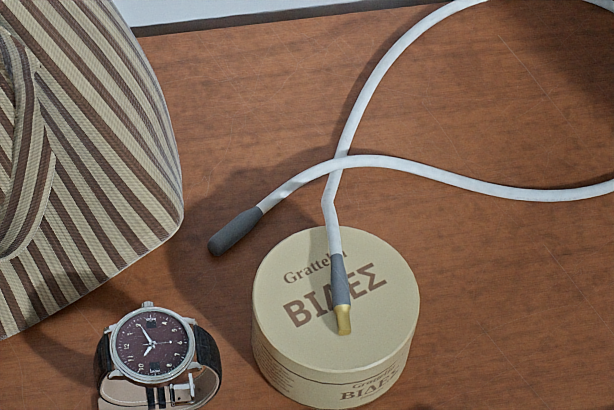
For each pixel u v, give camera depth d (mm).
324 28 995
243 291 888
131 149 853
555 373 855
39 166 876
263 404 848
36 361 864
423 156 939
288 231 910
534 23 995
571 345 865
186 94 967
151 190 852
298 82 971
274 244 905
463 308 880
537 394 848
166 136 883
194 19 1019
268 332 823
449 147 942
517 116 954
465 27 994
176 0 1003
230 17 1022
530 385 852
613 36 988
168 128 888
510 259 897
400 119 954
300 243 853
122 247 859
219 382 820
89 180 864
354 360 812
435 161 936
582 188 917
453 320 875
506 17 998
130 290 889
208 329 875
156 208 852
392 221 913
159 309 810
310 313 829
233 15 1021
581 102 959
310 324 825
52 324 878
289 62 980
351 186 927
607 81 968
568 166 933
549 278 890
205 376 841
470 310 879
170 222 854
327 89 968
